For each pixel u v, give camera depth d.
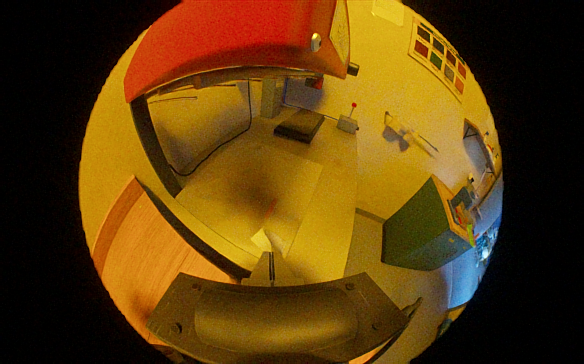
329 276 0.245
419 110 0.510
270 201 0.339
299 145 0.548
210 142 0.473
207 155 0.434
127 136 0.129
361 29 0.319
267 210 0.318
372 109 0.694
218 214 0.290
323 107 0.831
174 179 0.280
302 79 0.735
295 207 0.339
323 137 0.633
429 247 0.563
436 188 0.623
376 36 0.314
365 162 0.981
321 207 0.365
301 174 0.419
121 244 0.104
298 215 0.325
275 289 0.066
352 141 0.673
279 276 0.094
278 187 0.372
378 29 0.262
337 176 0.459
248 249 0.253
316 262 0.265
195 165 0.394
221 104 0.427
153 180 0.264
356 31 0.346
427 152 0.646
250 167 0.407
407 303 0.645
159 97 0.177
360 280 0.070
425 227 0.634
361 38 0.374
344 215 0.357
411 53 0.264
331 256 0.277
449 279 0.626
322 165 0.484
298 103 0.876
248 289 0.063
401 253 0.787
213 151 0.447
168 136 0.273
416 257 0.700
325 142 0.603
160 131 0.236
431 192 0.677
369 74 0.540
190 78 0.096
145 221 0.177
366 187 1.132
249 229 0.282
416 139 0.590
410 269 0.936
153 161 0.195
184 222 0.264
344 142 0.643
